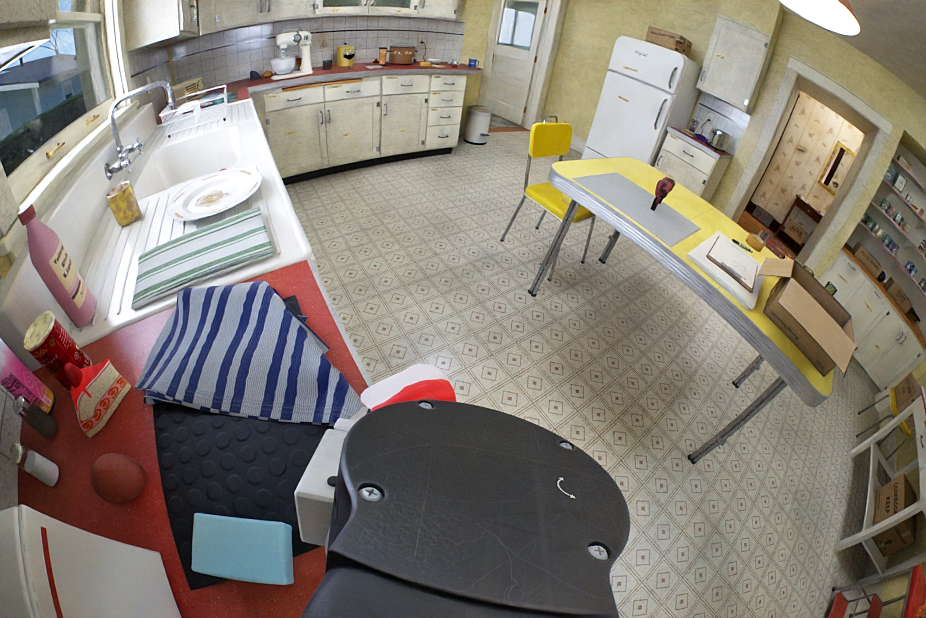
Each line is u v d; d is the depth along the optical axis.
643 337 1.760
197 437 0.299
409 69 2.327
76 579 0.064
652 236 1.074
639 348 1.697
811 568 0.662
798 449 1.213
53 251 0.270
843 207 1.541
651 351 1.690
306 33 1.793
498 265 2.052
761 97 1.887
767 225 3.732
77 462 0.212
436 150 3.180
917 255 1.061
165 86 0.661
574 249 2.297
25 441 0.180
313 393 0.362
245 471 0.288
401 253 2.024
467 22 2.788
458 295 1.824
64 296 0.303
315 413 0.349
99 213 0.572
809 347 0.711
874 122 0.966
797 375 0.688
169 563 0.188
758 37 1.465
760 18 1.354
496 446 0.067
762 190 3.672
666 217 1.225
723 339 1.830
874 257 1.593
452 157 3.228
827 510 0.878
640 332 1.786
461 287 1.872
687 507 1.054
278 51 2.088
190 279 0.467
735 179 2.475
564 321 1.779
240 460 0.295
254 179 0.708
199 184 0.685
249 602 0.191
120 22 0.604
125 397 0.303
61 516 0.151
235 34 1.763
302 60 1.942
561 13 3.155
